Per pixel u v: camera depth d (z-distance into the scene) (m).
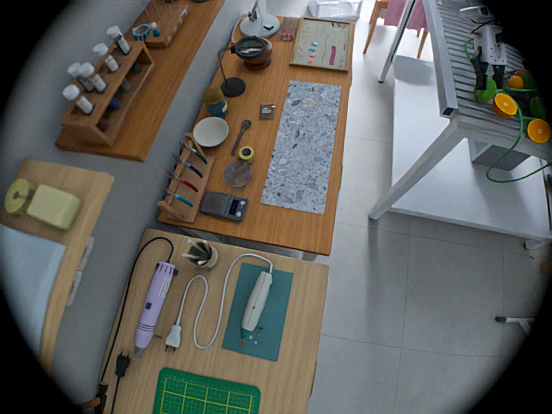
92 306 0.499
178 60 0.409
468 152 1.287
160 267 0.555
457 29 0.740
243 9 1.048
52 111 0.345
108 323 0.557
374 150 1.581
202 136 0.764
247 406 0.499
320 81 0.845
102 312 0.533
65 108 0.368
